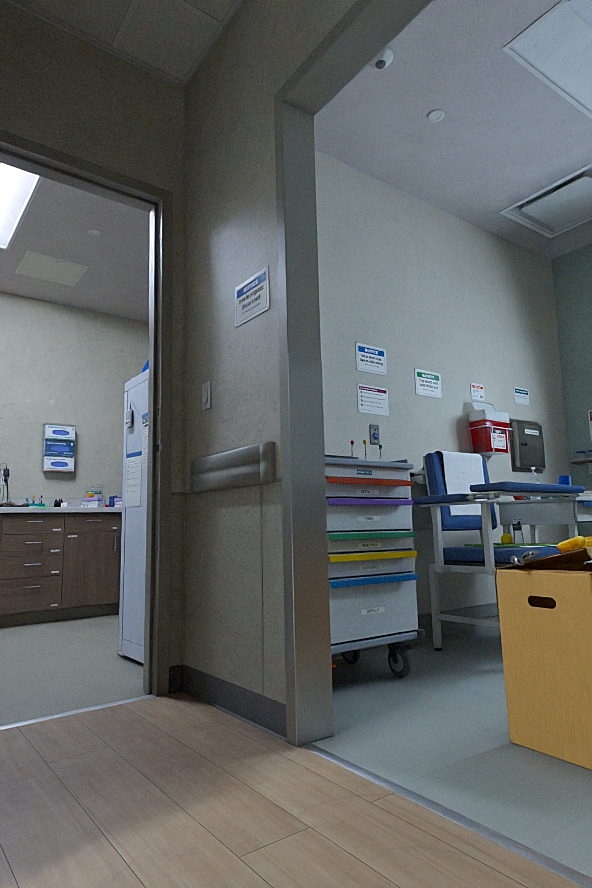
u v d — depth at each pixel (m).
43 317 5.178
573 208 3.908
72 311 5.339
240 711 1.998
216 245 2.401
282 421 1.894
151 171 2.605
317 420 1.933
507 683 1.745
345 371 3.152
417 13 1.906
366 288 3.340
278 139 2.035
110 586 4.615
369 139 3.169
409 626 2.450
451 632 3.369
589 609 1.553
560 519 3.134
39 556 4.338
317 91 2.002
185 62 2.640
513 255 4.334
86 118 2.457
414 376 3.488
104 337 5.484
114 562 4.658
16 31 2.335
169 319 2.543
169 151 2.675
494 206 3.861
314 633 1.808
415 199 3.721
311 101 2.047
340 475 2.353
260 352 2.061
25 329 5.074
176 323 2.574
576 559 1.927
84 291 5.028
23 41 2.345
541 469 4.168
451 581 3.435
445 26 2.492
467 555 2.910
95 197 3.649
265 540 1.948
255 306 2.104
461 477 3.266
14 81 2.301
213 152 2.480
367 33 1.782
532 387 4.250
